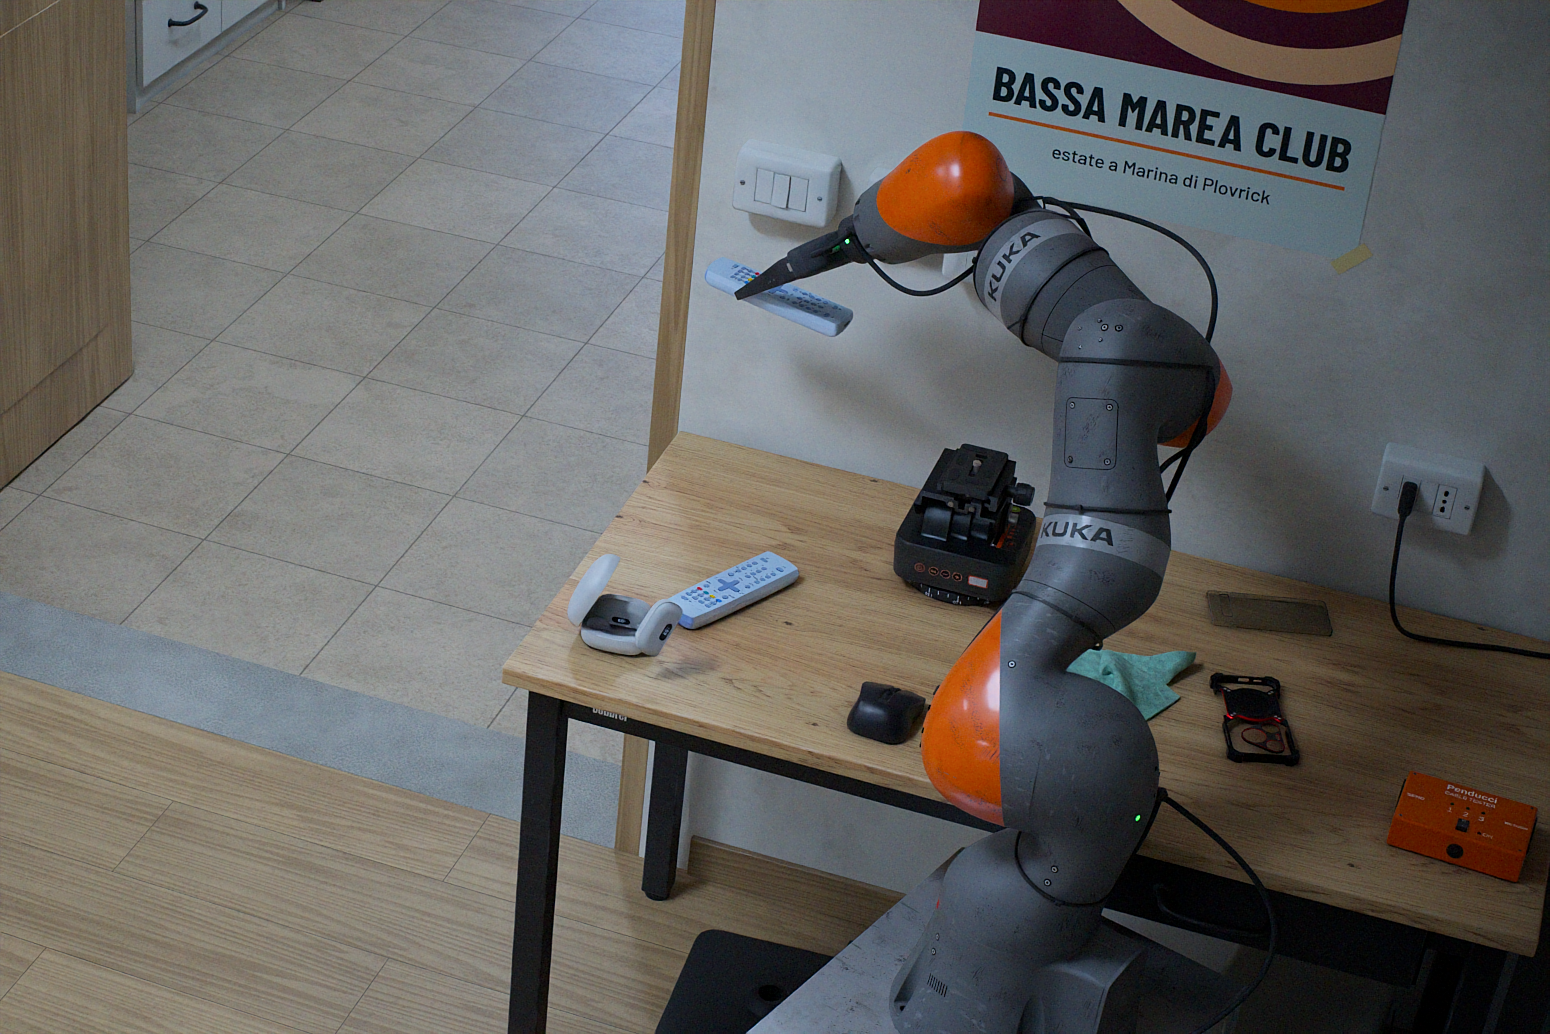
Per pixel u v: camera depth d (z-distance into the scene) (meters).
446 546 4.845
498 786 4.255
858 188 3.484
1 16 4.510
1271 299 3.348
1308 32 3.174
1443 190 3.202
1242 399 3.425
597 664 3.232
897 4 3.348
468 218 5.992
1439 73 3.139
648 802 4.075
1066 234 2.991
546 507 4.978
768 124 3.488
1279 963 3.480
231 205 5.980
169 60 6.421
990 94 3.358
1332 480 3.431
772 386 3.666
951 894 2.888
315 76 6.625
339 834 4.132
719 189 3.557
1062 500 2.829
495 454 5.129
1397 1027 3.776
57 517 4.849
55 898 3.961
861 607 3.370
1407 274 3.268
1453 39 3.114
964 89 3.369
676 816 3.964
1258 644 3.350
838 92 3.432
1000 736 2.748
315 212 5.974
